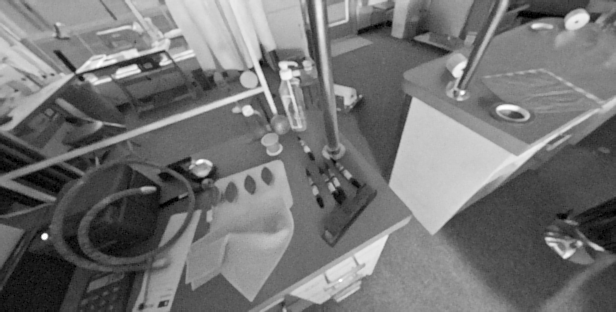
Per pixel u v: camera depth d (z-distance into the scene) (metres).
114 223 0.421
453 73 0.805
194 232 0.497
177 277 0.428
